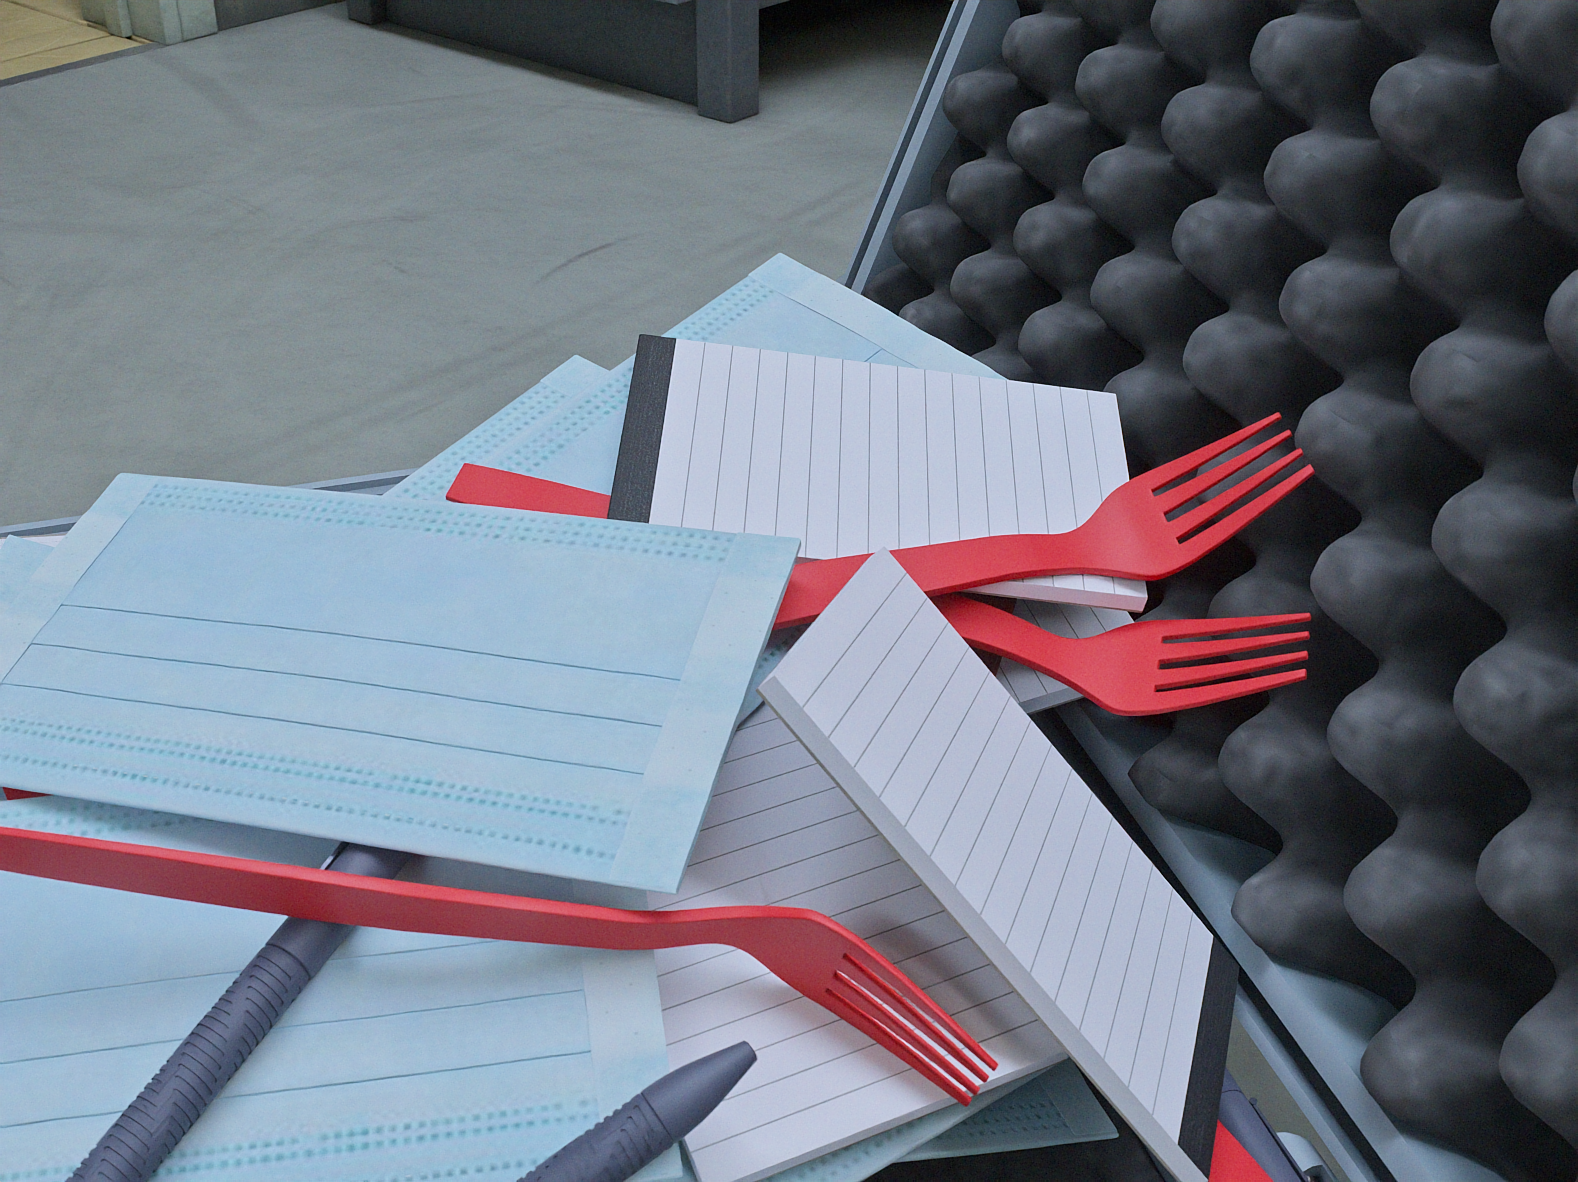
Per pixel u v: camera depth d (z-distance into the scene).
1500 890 0.315
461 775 0.326
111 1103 0.296
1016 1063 0.322
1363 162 0.397
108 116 1.464
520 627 0.355
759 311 0.460
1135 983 0.338
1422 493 0.379
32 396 1.006
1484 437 0.349
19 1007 0.308
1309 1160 0.352
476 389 1.019
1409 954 0.343
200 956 0.315
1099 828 0.369
